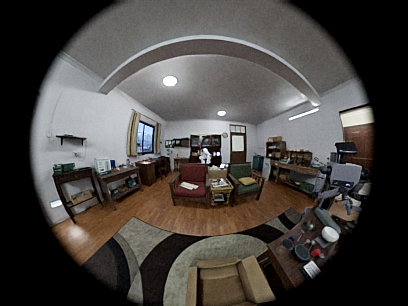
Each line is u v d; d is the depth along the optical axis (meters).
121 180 1.166
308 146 0.794
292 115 1.289
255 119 3.250
